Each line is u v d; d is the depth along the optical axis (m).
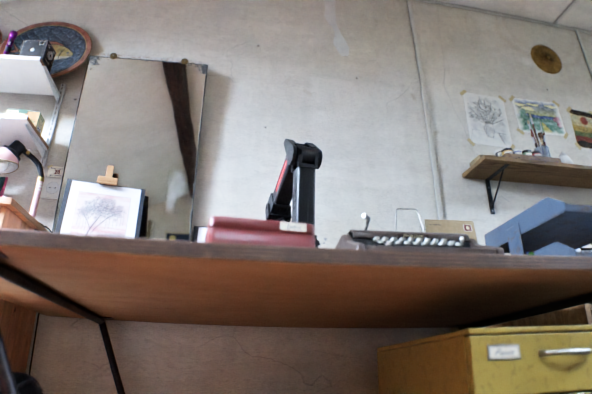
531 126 2.237
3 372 0.646
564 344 0.809
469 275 0.835
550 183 2.088
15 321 1.347
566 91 2.392
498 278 0.868
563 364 0.793
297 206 1.180
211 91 1.998
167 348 1.555
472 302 1.148
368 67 2.201
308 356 1.624
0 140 1.669
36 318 1.515
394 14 2.383
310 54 2.172
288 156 1.258
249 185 1.851
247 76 2.061
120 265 0.765
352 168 1.961
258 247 0.738
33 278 0.895
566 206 0.904
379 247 0.846
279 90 2.059
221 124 1.941
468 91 2.254
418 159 2.037
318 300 1.077
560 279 0.896
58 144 1.783
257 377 1.567
